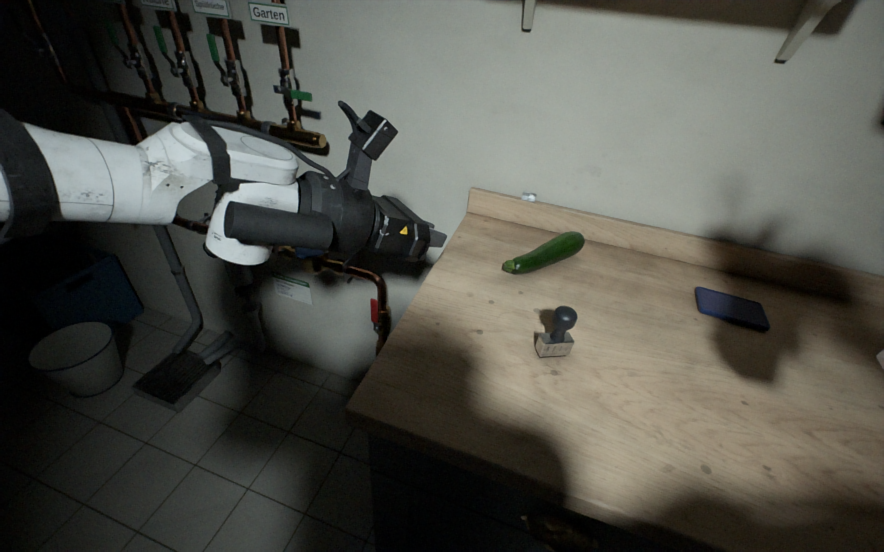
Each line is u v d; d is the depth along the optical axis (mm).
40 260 1663
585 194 837
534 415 506
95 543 1068
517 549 610
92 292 1524
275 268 1321
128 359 1552
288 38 859
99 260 1612
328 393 1499
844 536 418
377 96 866
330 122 941
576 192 841
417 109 853
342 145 966
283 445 1325
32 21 970
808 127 653
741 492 447
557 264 787
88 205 286
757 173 713
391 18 768
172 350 1513
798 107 642
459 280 720
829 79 611
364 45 814
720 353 622
